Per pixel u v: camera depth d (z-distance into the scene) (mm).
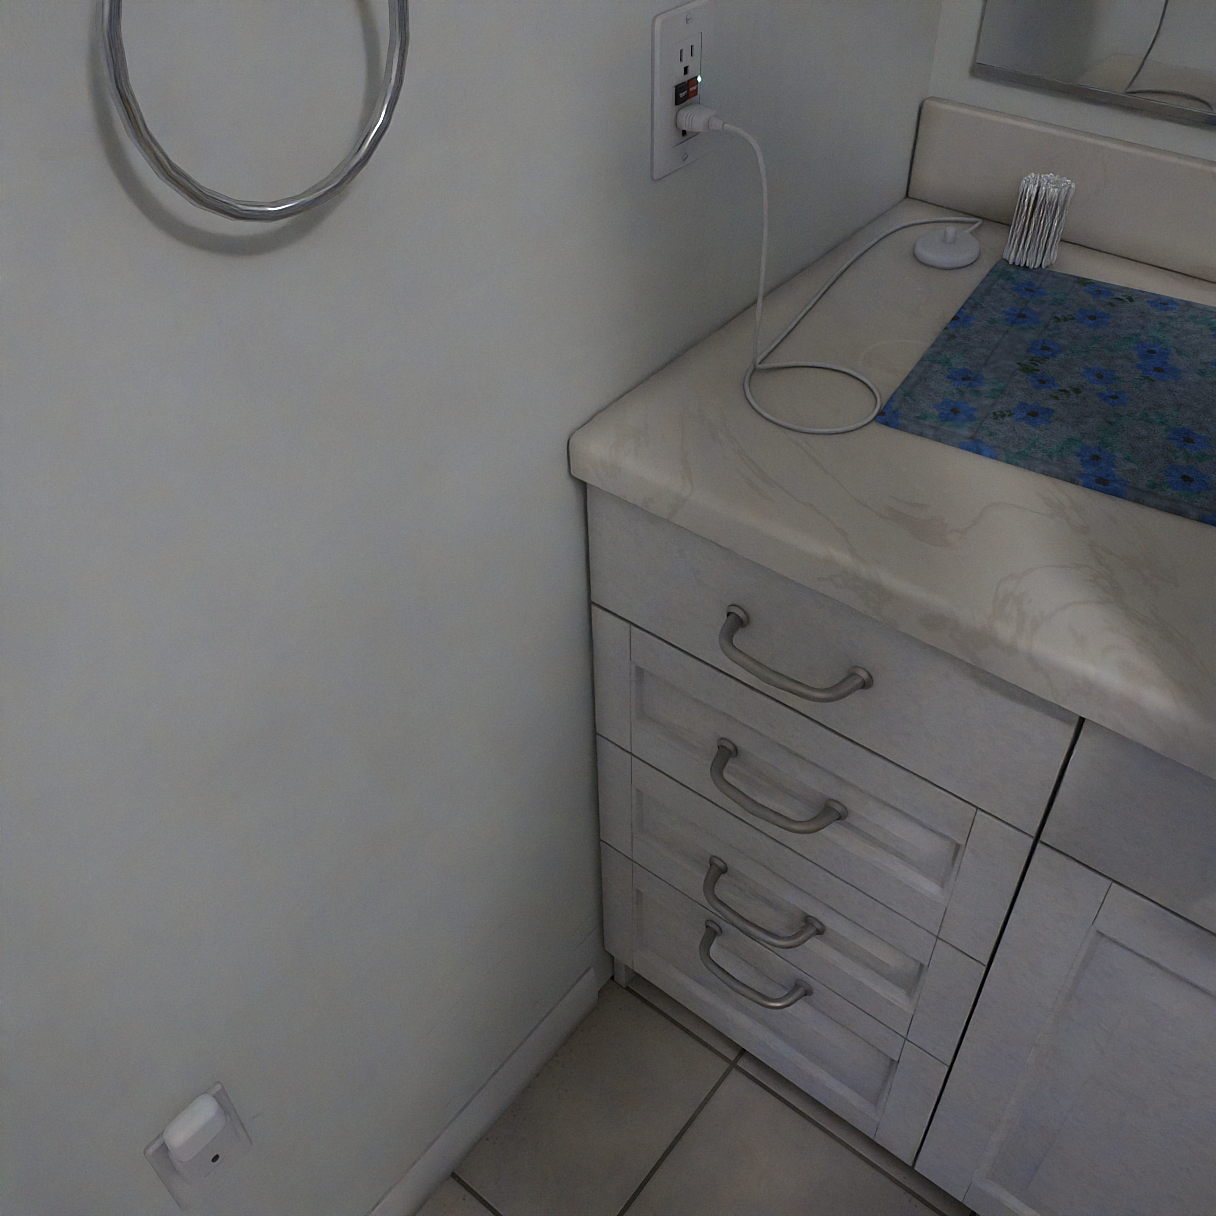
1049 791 817
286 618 758
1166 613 757
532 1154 1355
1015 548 807
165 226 574
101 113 526
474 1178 1336
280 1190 1066
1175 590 773
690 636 981
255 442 676
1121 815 787
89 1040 778
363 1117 1135
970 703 819
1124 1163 998
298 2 580
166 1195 925
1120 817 788
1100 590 774
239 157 590
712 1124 1377
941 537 817
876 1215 1300
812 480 868
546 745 1113
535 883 1221
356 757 881
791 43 942
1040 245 1085
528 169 761
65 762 664
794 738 967
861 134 1100
